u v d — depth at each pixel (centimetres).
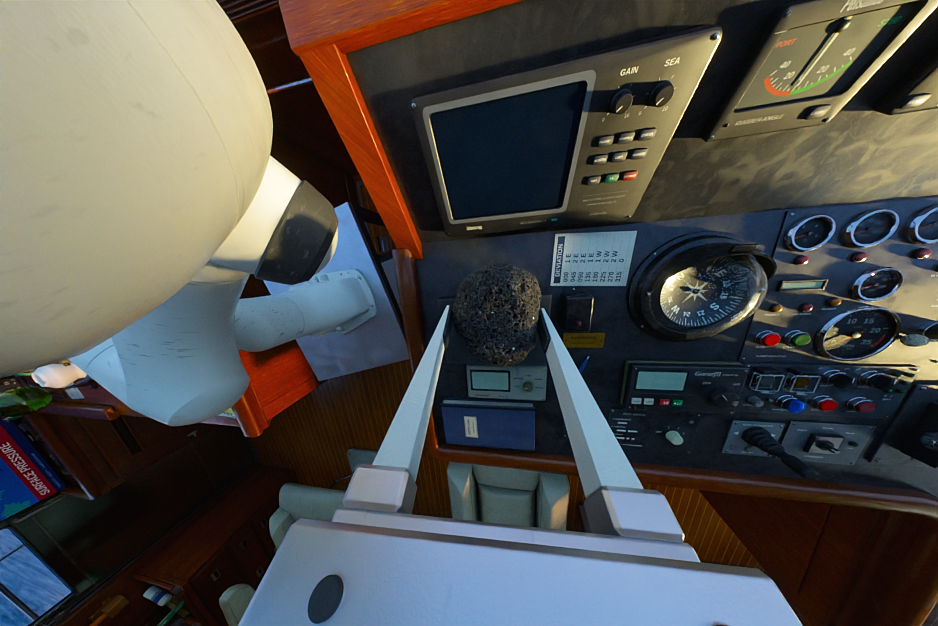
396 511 6.7
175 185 5.6
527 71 24.6
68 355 5.1
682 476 51.3
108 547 155.3
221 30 8.2
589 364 49.6
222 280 25.1
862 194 33.1
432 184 35.8
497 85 25.7
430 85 27.5
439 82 27.3
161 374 26.5
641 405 47.4
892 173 30.7
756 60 22.7
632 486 7.1
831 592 65.2
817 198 34.1
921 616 50.5
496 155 31.8
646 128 27.7
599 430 8.5
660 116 26.6
